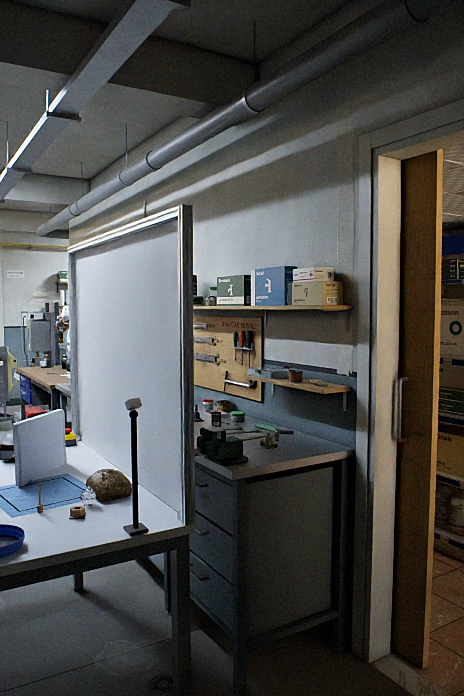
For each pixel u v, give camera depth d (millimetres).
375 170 2125
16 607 2686
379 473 2211
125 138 4028
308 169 2479
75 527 1689
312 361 2511
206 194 3309
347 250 2282
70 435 2696
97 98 2570
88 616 2616
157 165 3270
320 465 2423
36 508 1845
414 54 1939
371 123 2136
